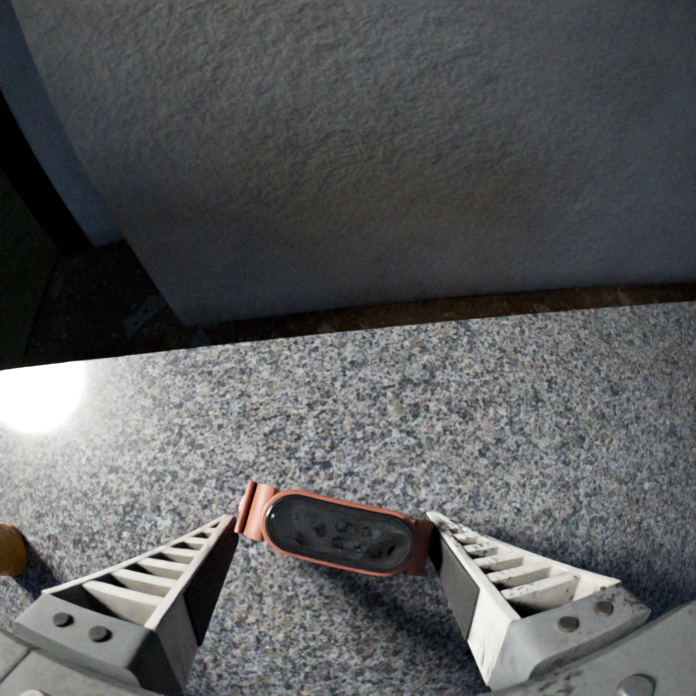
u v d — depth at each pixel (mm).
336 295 1075
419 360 164
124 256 1281
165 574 70
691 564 102
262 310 1087
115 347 1073
